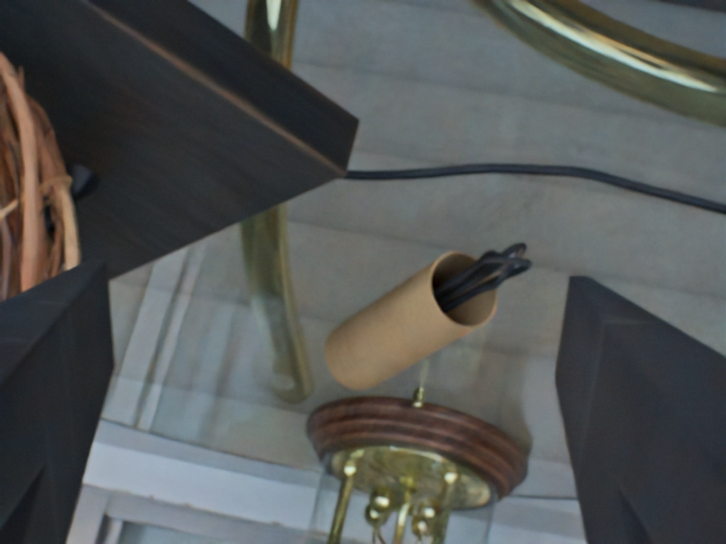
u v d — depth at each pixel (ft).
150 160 2.088
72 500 0.316
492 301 2.389
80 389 0.316
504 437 3.048
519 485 3.279
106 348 0.337
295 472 4.130
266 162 2.017
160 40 1.822
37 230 1.483
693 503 0.245
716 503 0.233
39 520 0.289
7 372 0.263
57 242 1.532
